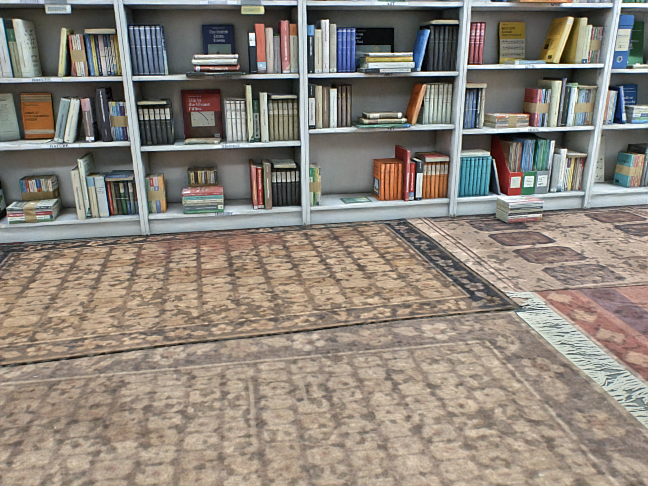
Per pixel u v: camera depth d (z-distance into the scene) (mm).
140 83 2705
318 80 2852
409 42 2873
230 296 1982
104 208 2626
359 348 1618
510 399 1370
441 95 2775
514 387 1420
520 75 3037
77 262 2332
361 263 2288
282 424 1285
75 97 2503
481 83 2797
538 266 2237
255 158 2924
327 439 1233
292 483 1106
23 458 1184
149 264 2302
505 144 2970
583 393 1392
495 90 3039
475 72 2987
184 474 1133
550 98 2869
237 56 2473
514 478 1114
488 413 1317
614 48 2817
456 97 2752
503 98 3062
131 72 2459
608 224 2785
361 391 1409
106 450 1206
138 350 1619
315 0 2496
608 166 3318
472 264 2266
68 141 2487
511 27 2921
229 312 1857
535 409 1330
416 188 2873
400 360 1552
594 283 2064
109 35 2423
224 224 2753
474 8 2736
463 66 2692
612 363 1526
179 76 2483
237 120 2626
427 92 2758
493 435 1240
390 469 1141
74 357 1578
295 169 2766
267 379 1466
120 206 2660
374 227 2774
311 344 1644
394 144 3036
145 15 2613
